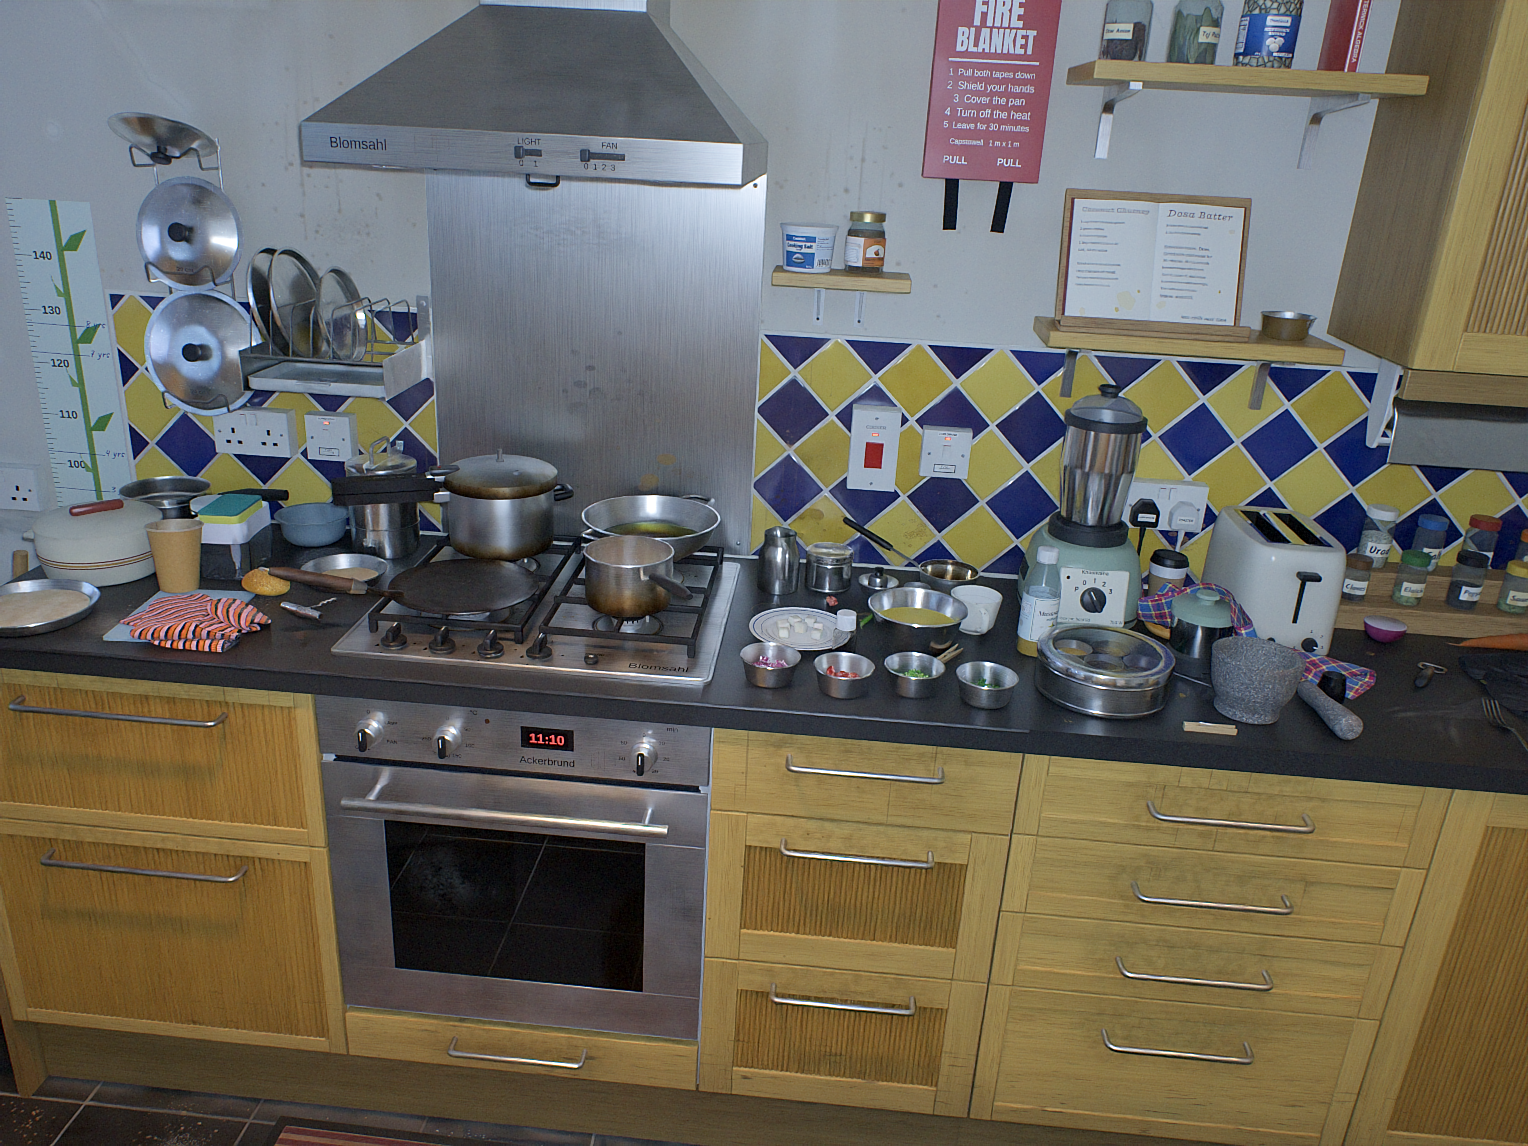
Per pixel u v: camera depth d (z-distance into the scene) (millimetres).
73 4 1983
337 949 1903
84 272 2148
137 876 1883
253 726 1759
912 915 1786
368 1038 1959
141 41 1996
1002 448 2117
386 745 1749
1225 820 1638
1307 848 1683
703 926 1845
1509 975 1737
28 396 2246
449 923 1860
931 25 1886
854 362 2084
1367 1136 1860
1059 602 1844
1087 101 1907
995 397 2085
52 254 2141
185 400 2135
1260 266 1976
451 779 1761
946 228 1965
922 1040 1873
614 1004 1890
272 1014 1962
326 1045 1973
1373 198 1863
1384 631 1968
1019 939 1780
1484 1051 1788
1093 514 1922
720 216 2010
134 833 1847
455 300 2100
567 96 1580
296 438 2220
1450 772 1608
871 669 1721
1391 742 1654
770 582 2058
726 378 2110
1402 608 2027
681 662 1773
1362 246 1890
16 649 1727
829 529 2200
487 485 1958
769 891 1795
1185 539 2149
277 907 1880
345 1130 2044
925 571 2100
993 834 1722
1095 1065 1860
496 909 1842
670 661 1774
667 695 1682
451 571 1950
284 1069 2071
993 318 2044
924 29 1889
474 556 2014
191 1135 2020
